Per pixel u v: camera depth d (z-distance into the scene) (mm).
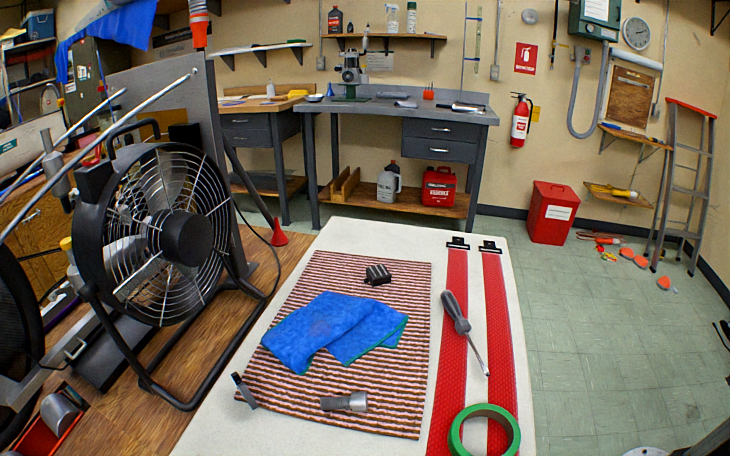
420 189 2387
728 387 824
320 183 2727
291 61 2249
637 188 2034
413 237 823
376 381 450
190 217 448
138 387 496
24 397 263
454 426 359
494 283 657
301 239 1026
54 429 334
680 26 1316
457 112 1640
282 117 2086
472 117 1606
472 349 506
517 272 1852
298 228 2290
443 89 2091
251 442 349
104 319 361
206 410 382
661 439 763
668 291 1572
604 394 1041
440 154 1781
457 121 1665
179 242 429
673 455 586
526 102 2005
